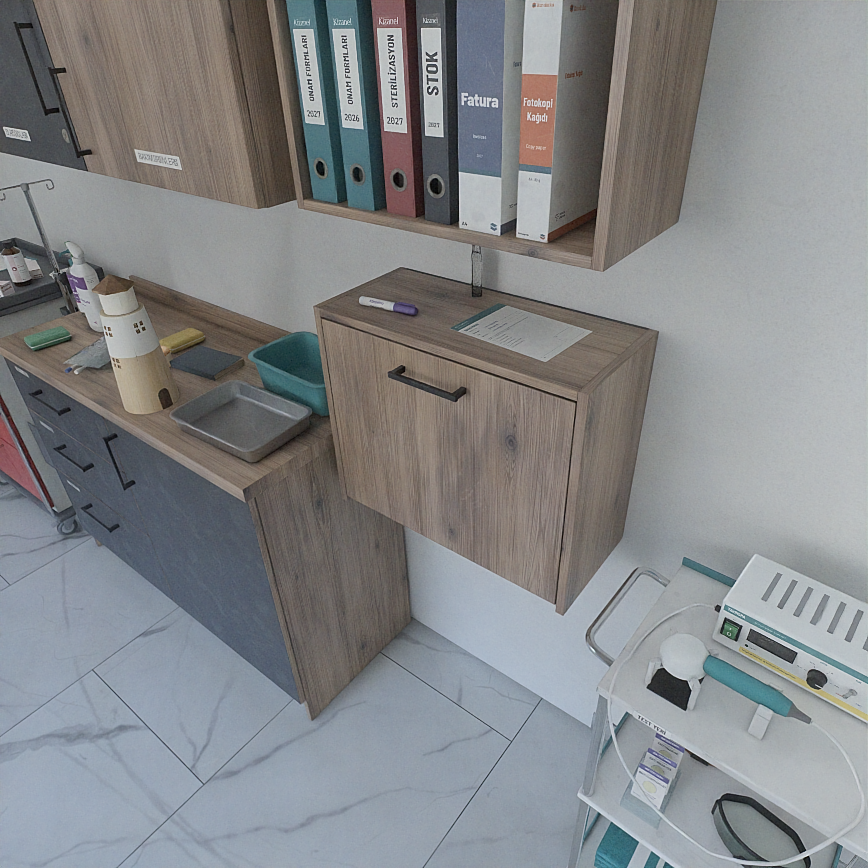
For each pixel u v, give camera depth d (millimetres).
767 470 1129
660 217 954
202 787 1721
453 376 1119
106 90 1283
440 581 1961
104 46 1219
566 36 773
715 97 914
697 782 1205
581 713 1823
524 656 1867
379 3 890
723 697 989
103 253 2346
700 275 1044
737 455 1152
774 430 1088
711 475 1204
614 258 866
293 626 1650
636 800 1182
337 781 1723
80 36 1253
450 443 1207
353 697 1930
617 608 1530
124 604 2261
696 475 1224
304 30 987
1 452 2509
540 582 1233
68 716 1907
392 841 1596
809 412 1038
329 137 1058
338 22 939
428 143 944
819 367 996
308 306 1731
